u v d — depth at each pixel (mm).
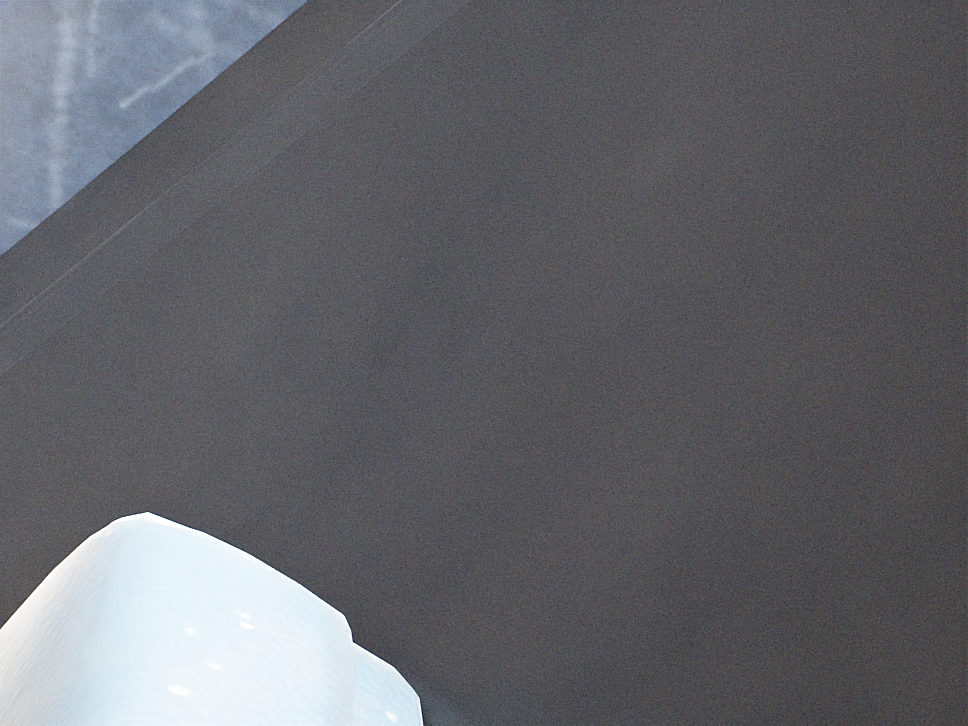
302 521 95
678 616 75
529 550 83
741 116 89
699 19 96
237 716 74
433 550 87
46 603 81
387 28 120
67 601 79
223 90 147
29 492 116
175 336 114
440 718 81
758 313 81
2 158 158
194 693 74
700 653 73
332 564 92
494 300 95
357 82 117
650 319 86
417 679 83
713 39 94
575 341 89
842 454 74
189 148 144
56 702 74
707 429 80
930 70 82
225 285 114
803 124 86
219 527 100
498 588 83
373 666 82
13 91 155
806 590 71
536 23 106
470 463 89
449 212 102
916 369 74
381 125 112
